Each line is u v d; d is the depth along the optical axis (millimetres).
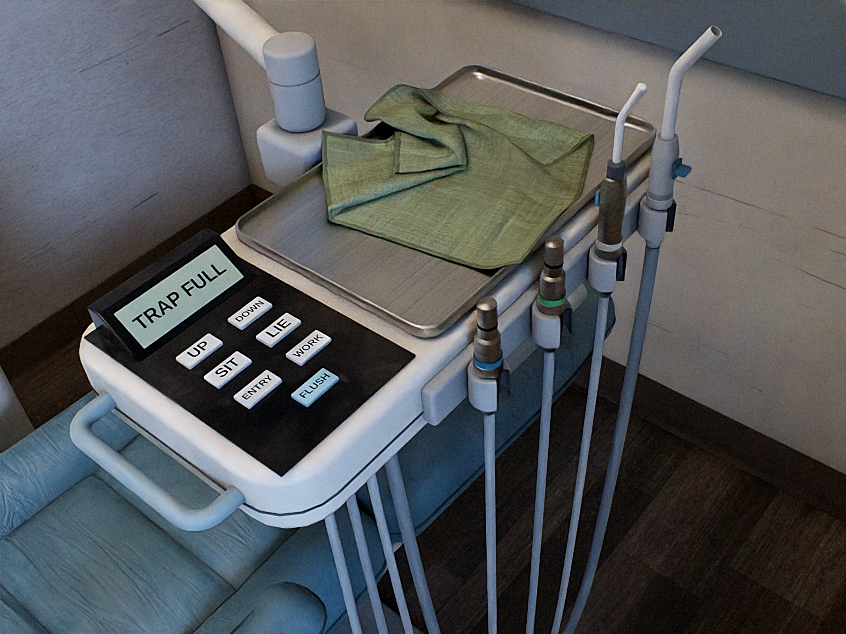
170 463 1171
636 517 1807
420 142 954
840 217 1428
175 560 1075
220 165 2403
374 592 950
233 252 835
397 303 798
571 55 1584
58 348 2233
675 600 1676
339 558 867
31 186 2007
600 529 1237
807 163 1412
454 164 919
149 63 2110
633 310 1838
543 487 975
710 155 1517
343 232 874
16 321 2117
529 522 1814
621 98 1567
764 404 1753
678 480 1862
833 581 1683
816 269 1509
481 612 1684
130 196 2221
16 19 1831
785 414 1733
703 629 1633
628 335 1889
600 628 1647
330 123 966
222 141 2375
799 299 1564
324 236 871
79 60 1973
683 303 1741
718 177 1531
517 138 963
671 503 1825
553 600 1692
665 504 1824
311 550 1040
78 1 1917
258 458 687
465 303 777
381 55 1893
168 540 1103
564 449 1936
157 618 1020
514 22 1623
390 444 747
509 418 1251
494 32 1665
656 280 1752
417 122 948
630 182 915
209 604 1038
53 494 1160
